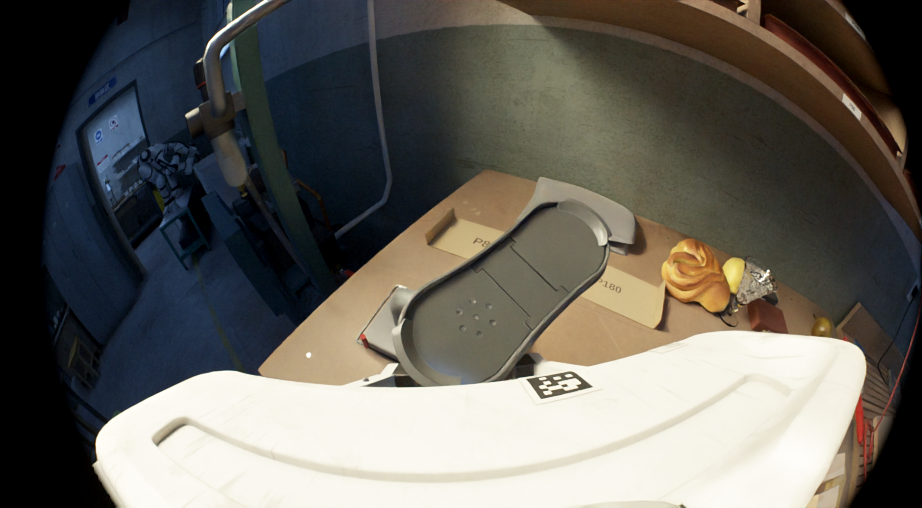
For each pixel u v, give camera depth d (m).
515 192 0.548
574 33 0.344
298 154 1.060
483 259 0.118
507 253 0.121
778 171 0.265
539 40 0.382
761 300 0.293
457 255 0.400
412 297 0.104
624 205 0.513
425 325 0.101
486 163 0.625
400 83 0.580
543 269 0.118
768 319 0.262
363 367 0.262
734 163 0.324
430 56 0.497
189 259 1.535
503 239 0.124
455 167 0.678
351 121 0.750
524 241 0.125
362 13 0.465
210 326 1.090
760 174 0.296
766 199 0.310
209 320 1.120
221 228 0.496
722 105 0.280
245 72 0.205
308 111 0.824
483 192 0.544
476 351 0.098
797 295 0.321
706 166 0.364
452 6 0.392
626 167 0.462
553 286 0.115
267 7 0.150
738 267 0.314
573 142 0.489
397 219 0.952
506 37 0.403
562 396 0.054
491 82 0.485
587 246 0.127
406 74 0.555
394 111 0.649
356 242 1.257
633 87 0.359
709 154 0.348
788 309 0.297
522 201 0.521
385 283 0.356
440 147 0.659
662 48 0.283
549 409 0.050
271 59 0.723
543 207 0.138
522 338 0.102
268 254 0.776
